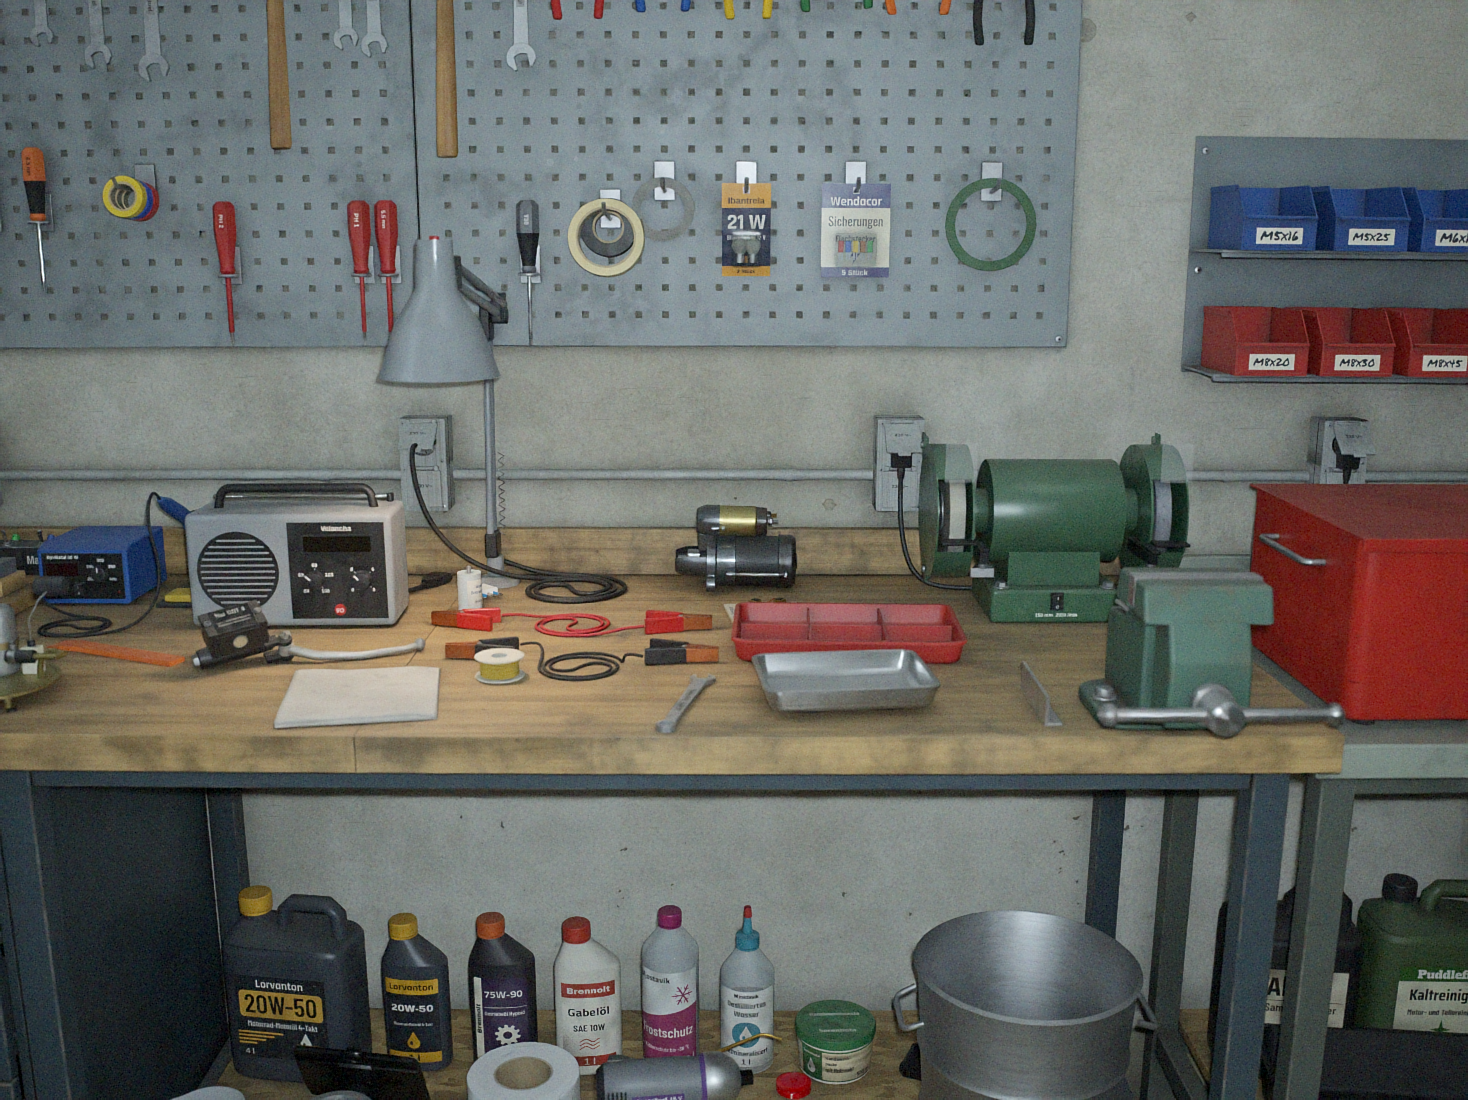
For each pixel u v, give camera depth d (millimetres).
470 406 2021
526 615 1811
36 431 2030
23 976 1511
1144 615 1308
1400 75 1916
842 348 2002
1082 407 2020
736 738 1395
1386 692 1510
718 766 1402
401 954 1988
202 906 2056
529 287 1951
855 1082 2003
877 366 2008
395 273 1943
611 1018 2006
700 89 1910
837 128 1921
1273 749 1397
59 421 2027
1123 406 2020
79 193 1941
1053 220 1948
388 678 1558
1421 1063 1945
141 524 2060
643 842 2171
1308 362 1890
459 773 1462
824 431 2029
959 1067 1684
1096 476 1795
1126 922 2200
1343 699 1526
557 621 1812
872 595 1945
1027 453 2035
